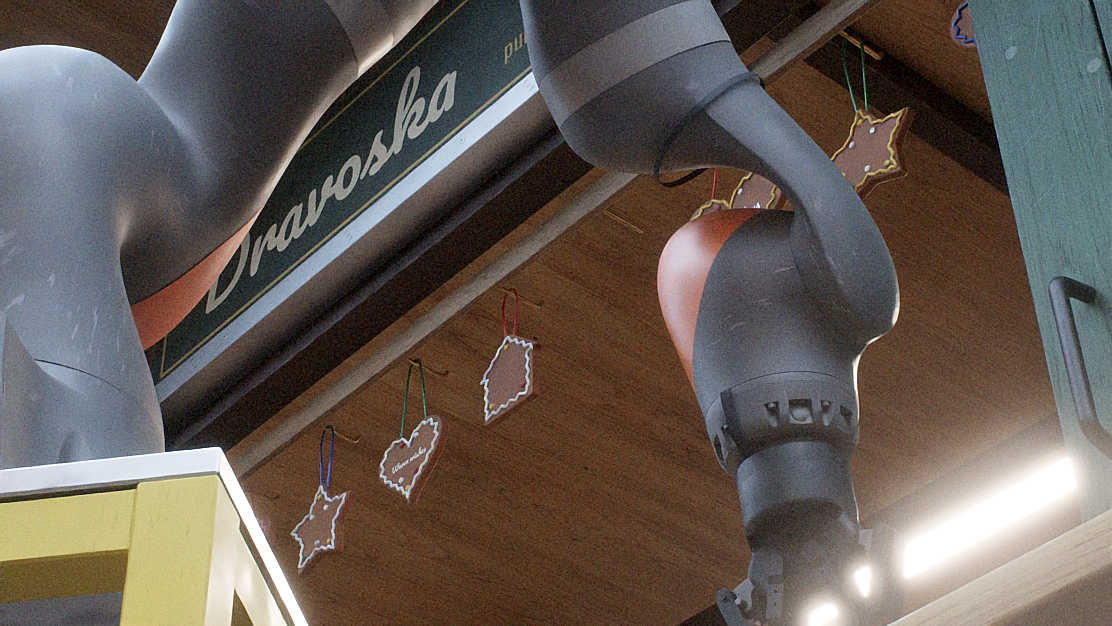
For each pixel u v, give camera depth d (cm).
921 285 369.4
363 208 271.3
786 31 322.8
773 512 133.2
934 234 363.2
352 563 376.7
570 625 399.0
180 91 140.3
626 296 355.5
